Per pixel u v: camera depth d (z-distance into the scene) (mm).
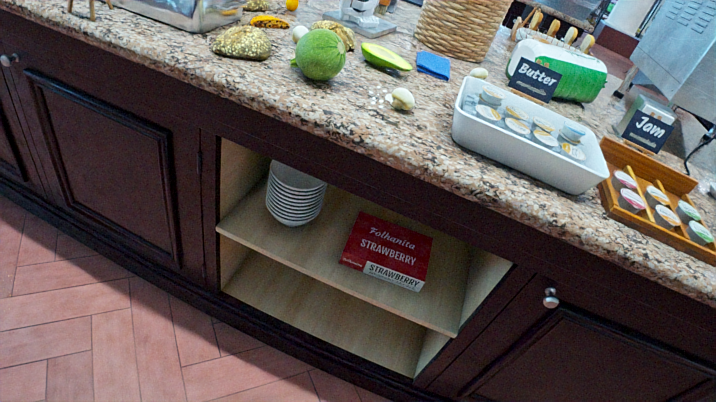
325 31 623
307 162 730
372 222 1056
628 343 746
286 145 705
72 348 1009
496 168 615
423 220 723
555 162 582
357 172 691
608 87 1316
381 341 1206
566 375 880
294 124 620
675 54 917
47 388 910
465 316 918
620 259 569
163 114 793
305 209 956
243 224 991
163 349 1097
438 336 1084
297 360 1201
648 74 1030
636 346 745
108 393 955
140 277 1248
